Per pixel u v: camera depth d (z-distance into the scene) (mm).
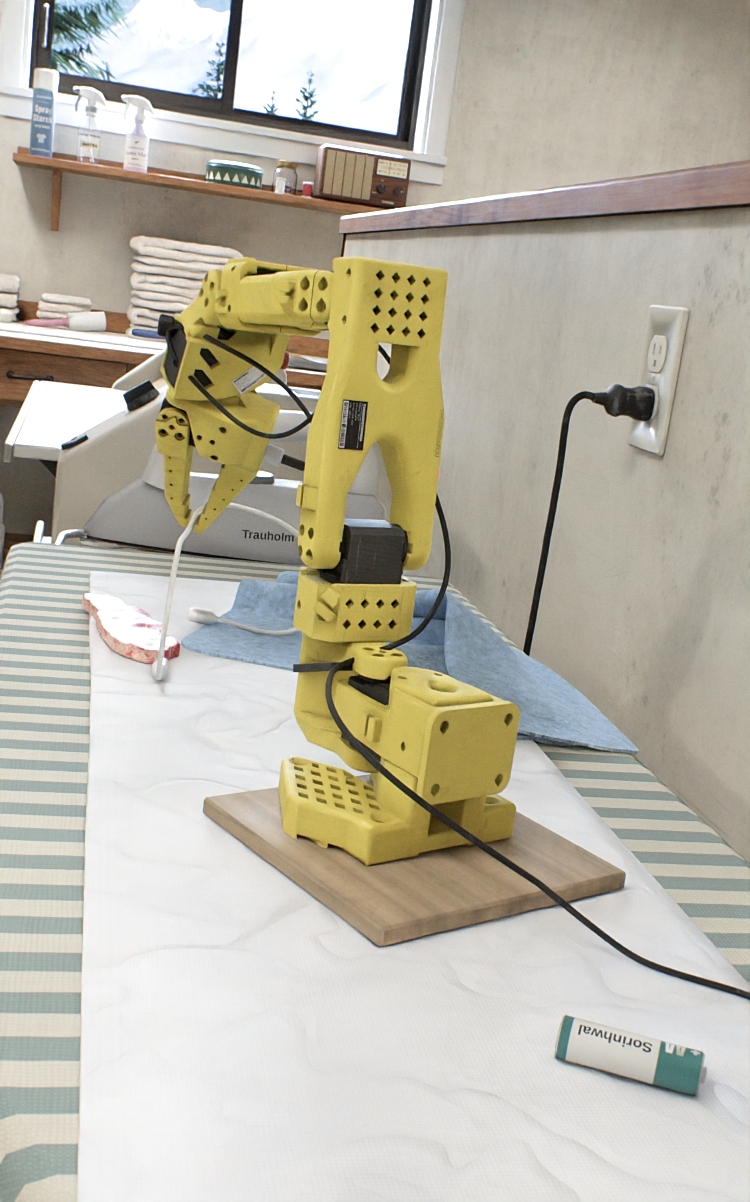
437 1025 474
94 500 1527
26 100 3881
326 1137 404
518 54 4152
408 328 619
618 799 735
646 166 4323
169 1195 370
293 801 594
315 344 4218
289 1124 408
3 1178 384
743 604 918
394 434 627
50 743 701
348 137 4197
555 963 532
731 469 950
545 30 4152
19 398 3397
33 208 3967
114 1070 423
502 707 587
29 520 4187
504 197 1493
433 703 576
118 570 1106
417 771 577
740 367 948
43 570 1071
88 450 1512
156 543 1250
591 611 1183
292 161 4081
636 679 1079
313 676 658
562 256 1328
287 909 546
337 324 616
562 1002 502
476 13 4096
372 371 615
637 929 572
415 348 624
